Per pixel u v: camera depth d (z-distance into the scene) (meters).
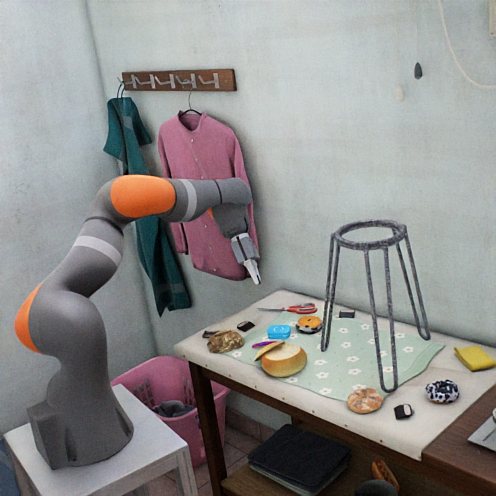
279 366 1.993
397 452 1.755
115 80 2.946
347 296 2.392
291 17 2.153
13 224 2.862
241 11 2.294
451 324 2.114
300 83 2.218
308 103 2.222
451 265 2.041
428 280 2.120
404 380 1.914
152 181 1.995
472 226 1.945
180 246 2.907
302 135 2.288
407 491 2.285
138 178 1.973
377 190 2.142
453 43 1.801
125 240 3.252
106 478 1.796
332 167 2.242
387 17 1.913
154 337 3.459
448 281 2.068
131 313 3.347
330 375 1.991
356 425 1.778
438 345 2.062
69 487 1.783
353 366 2.019
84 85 2.974
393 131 2.026
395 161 2.057
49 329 1.755
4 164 2.793
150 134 2.897
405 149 2.018
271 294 2.573
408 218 2.094
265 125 2.395
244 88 2.407
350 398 1.824
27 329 1.788
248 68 2.360
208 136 2.533
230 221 2.267
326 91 2.154
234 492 2.411
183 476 1.902
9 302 2.908
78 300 1.799
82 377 1.806
